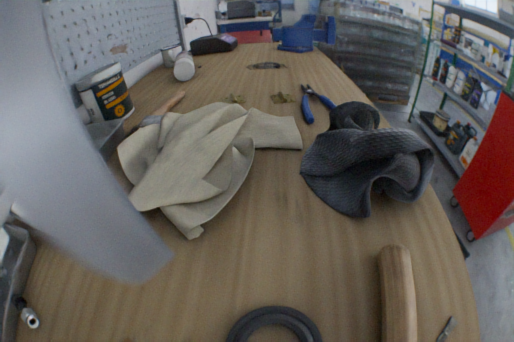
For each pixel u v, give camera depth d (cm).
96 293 14.0
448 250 14.2
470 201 83.3
